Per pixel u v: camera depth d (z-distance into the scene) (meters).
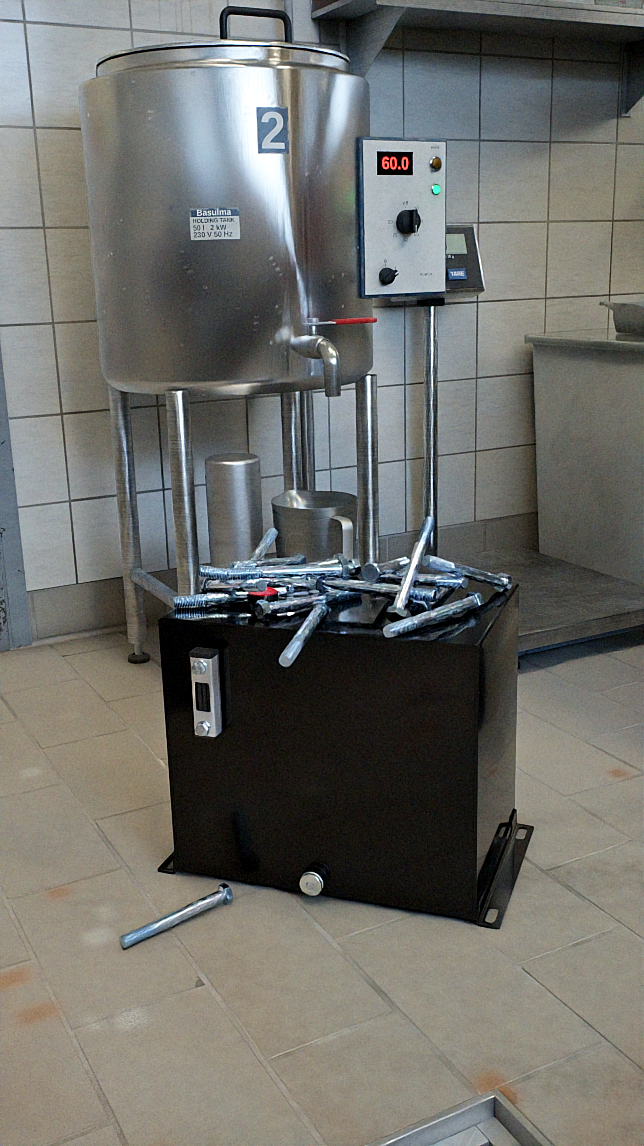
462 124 2.489
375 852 1.314
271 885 1.377
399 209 1.847
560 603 2.216
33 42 2.039
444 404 2.637
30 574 2.262
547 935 1.274
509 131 2.550
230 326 1.740
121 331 1.816
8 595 2.246
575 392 2.525
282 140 1.686
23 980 1.221
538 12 2.218
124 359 1.826
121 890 1.389
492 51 2.482
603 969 1.211
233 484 1.793
